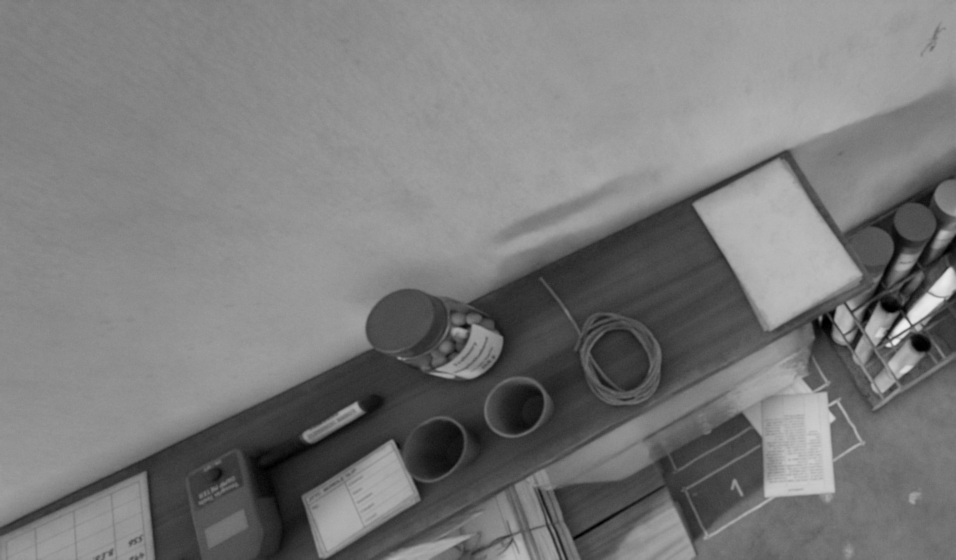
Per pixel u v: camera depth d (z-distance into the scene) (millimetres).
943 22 654
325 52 334
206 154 349
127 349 447
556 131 485
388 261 515
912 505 1479
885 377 1338
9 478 502
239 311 473
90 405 477
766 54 541
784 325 635
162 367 483
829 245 665
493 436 588
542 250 629
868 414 1562
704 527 1454
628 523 1366
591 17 407
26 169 306
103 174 328
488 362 597
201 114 328
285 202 407
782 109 636
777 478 1497
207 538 526
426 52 366
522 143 477
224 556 521
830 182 879
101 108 300
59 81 281
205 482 544
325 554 538
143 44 286
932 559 1434
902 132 859
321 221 438
